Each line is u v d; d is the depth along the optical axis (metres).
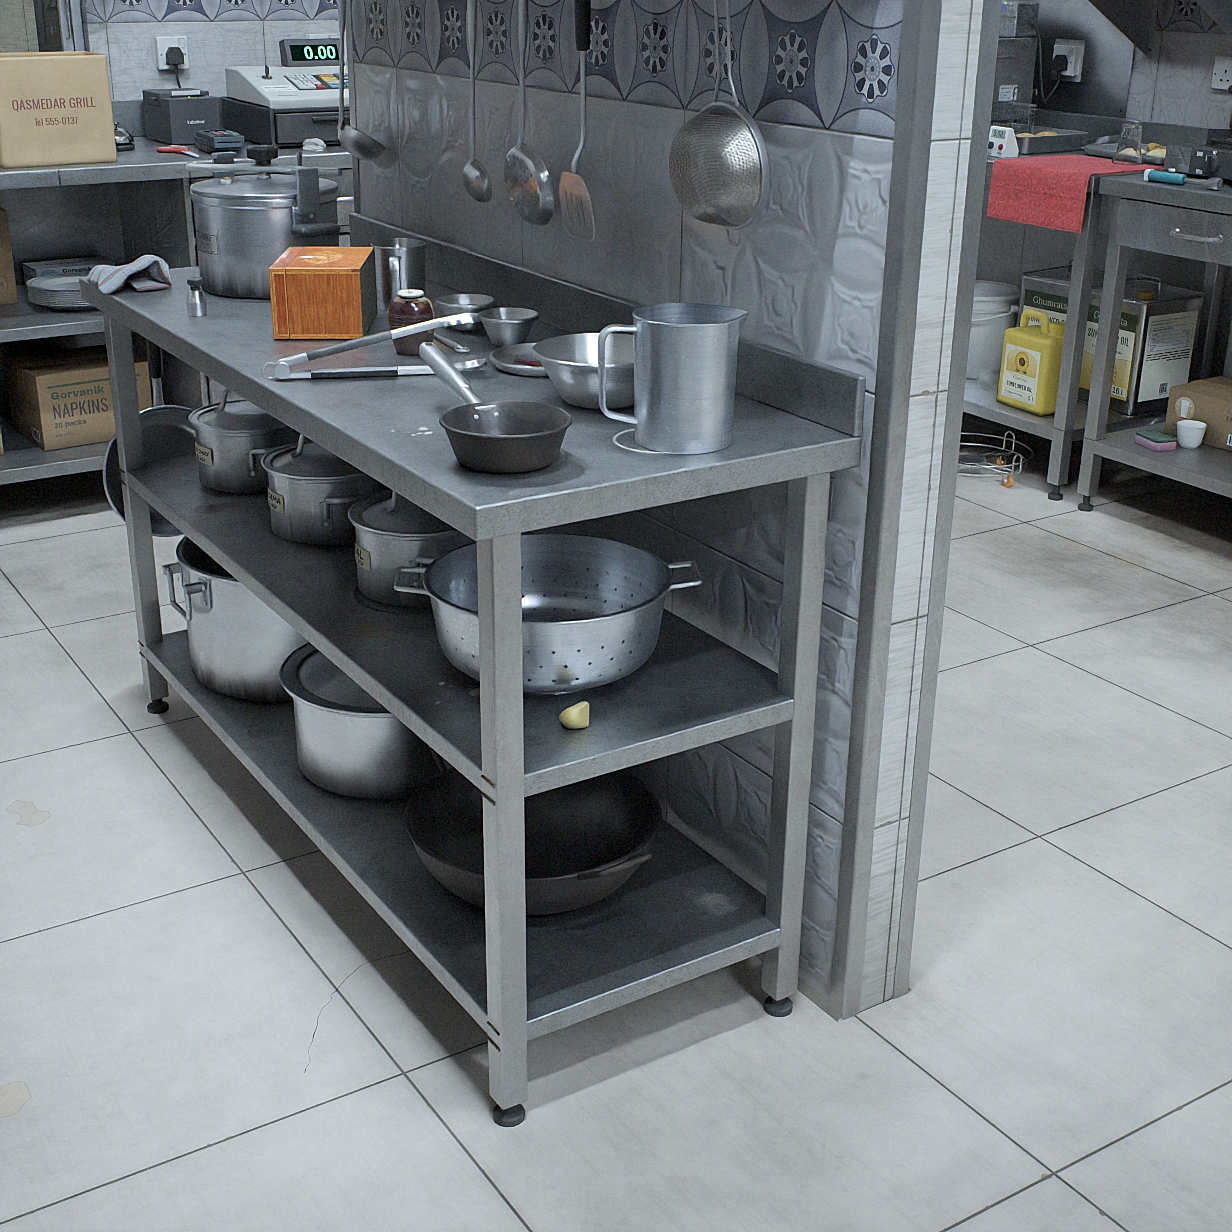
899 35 1.820
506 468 1.815
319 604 2.391
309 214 2.684
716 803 2.466
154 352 3.016
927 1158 2.032
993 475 4.539
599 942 2.201
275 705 2.878
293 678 2.597
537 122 2.516
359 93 3.035
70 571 3.899
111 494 3.056
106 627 3.582
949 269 1.933
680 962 2.160
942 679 3.373
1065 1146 2.055
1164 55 4.687
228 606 2.828
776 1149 2.044
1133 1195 1.975
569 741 1.986
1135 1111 2.118
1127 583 3.900
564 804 2.476
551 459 1.842
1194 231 3.903
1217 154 3.948
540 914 2.223
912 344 1.938
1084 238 4.213
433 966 2.170
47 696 3.250
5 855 2.682
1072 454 4.903
